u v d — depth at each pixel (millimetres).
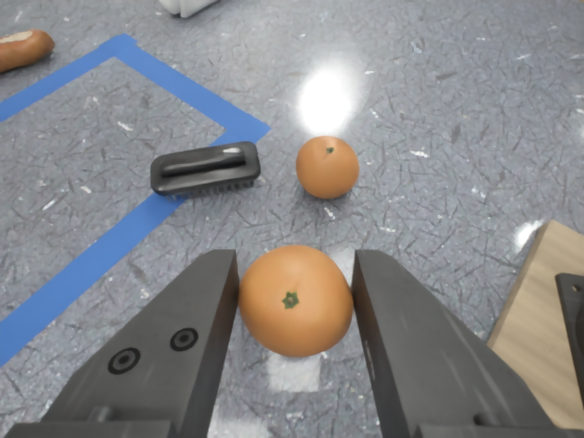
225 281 109
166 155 244
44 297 213
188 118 294
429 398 72
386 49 342
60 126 290
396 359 81
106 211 245
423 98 305
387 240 231
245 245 230
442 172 261
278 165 266
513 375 77
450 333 88
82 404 71
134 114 297
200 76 323
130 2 393
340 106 300
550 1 387
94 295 213
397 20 369
